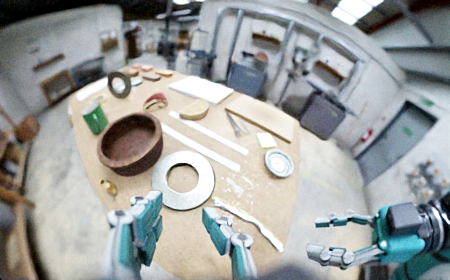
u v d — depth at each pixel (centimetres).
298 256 67.9
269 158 34.5
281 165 33.7
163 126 35.7
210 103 49.9
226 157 33.0
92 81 225.5
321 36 126.5
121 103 40.0
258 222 21.2
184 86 55.2
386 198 72.3
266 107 55.9
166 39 406.9
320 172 150.6
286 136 42.9
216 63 280.8
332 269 49.2
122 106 38.7
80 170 71.0
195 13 671.6
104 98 37.3
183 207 20.1
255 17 167.1
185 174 26.9
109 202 16.3
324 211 104.9
